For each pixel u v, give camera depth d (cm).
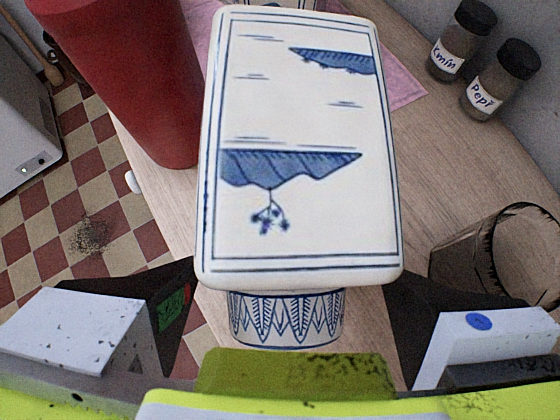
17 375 5.4
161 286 9.7
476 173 29.9
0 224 111.6
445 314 8.1
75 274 107.0
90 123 128.8
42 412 5.5
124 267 109.0
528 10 23.2
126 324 7.4
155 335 9.0
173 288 10.6
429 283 10.9
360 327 24.8
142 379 6.0
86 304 7.9
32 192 117.0
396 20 37.1
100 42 13.4
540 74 25.5
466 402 6.4
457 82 33.9
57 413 5.6
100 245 111.1
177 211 27.5
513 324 7.4
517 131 31.5
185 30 17.7
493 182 29.7
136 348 7.7
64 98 133.4
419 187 29.1
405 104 32.2
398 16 37.4
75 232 112.3
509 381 6.7
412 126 31.4
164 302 9.7
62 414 5.6
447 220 28.1
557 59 23.2
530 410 5.9
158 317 9.2
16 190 117.0
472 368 7.3
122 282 9.7
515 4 23.9
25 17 104.4
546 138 28.4
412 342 9.8
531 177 30.2
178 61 18.0
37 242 110.1
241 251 9.9
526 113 29.3
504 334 7.1
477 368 7.2
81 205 116.0
